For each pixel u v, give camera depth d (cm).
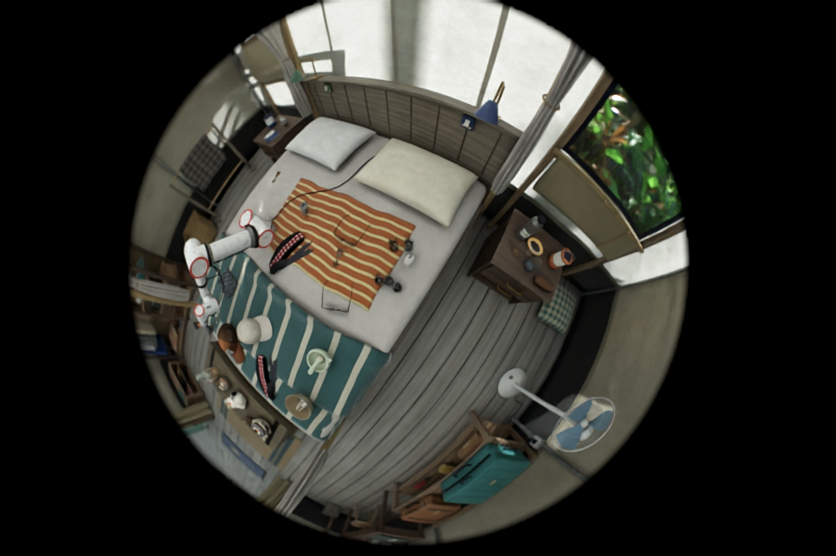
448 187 97.4
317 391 87.2
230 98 89.9
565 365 121.3
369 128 120.8
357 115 111.2
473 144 90.8
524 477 61.0
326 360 85.4
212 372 86.5
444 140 99.9
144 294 33.1
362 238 104.3
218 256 61.9
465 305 152.6
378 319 96.4
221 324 92.7
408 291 99.2
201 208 150.1
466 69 55.0
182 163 76.1
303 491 31.0
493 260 102.2
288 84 77.4
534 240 95.8
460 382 140.0
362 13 29.6
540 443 76.0
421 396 137.7
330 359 85.9
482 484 60.7
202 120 74.5
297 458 115.3
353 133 106.5
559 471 41.1
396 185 98.2
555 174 73.9
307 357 84.8
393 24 37.5
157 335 83.7
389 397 137.5
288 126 127.4
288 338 93.0
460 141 94.1
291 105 135.2
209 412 102.9
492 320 150.0
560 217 103.3
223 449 94.4
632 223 55.3
